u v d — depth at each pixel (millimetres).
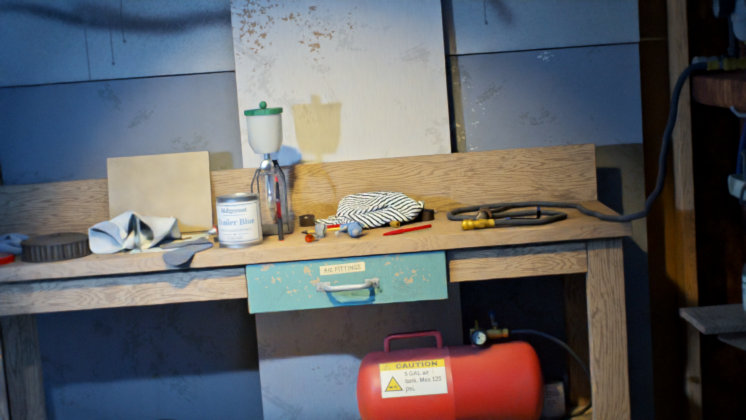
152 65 3550
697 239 3832
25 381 3485
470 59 3575
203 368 3665
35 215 3457
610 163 3625
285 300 3090
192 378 3668
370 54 3518
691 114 3784
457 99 3589
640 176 3632
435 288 3097
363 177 3470
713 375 3888
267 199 3348
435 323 3589
